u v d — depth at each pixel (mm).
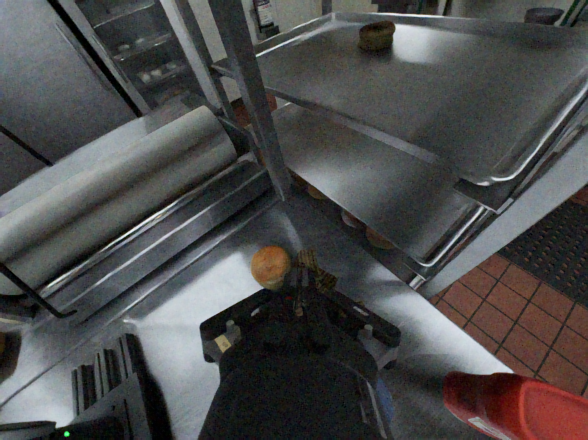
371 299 348
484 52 368
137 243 414
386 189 472
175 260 465
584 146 121
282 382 68
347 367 79
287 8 2510
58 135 1376
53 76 1209
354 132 614
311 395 64
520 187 177
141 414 286
